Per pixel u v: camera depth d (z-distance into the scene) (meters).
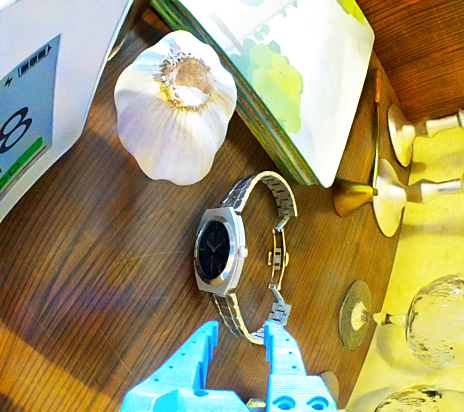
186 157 0.108
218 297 0.171
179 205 0.180
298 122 0.210
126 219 0.159
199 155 0.110
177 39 0.109
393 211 0.331
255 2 0.199
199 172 0.115
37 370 0.115
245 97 0.196
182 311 0.174
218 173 0.200
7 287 0.113
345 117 0.254
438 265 0.323
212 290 0.163
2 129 0.054
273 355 0.113
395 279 0.371
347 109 0.258
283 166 0.228
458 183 0.257
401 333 0.310
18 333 0.113
